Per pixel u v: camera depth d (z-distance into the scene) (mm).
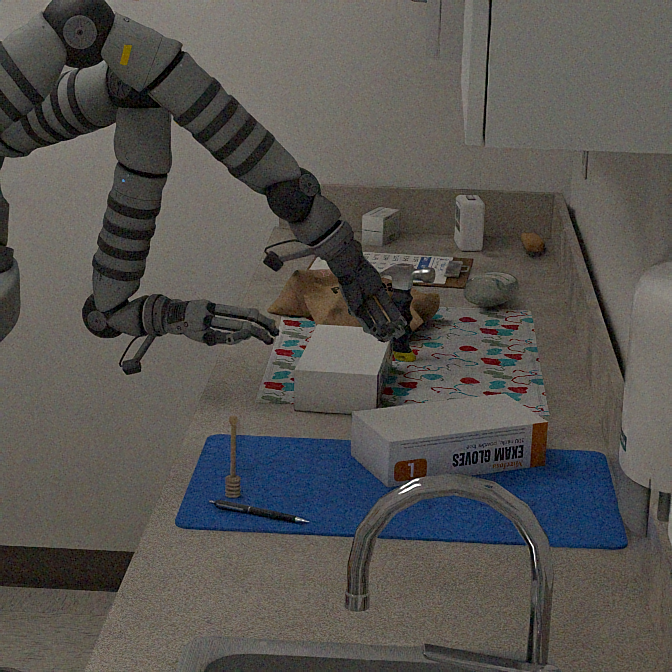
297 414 2457
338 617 1828
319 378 2449
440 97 3527
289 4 3488
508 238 3560
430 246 3473
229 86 3548
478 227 3422
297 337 2826
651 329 1599
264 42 3515
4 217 2658
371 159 3576
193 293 3690
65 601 3855
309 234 2311
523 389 2592
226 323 2458
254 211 3626
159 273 3681
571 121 1727
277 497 2140
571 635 1801
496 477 2226
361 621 1820
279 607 1848
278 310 2943
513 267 3323
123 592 1874
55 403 3789
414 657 1740
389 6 3477
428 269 2653
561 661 1743
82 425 3801
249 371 2646
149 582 1900
